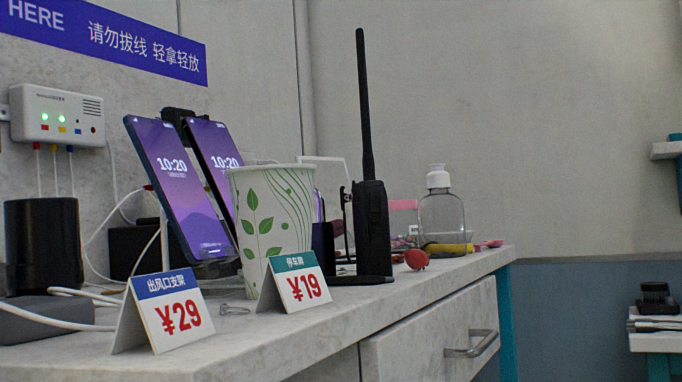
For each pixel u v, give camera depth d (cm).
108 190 85.6
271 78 132.2
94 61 85.1
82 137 78.5
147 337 37.2
